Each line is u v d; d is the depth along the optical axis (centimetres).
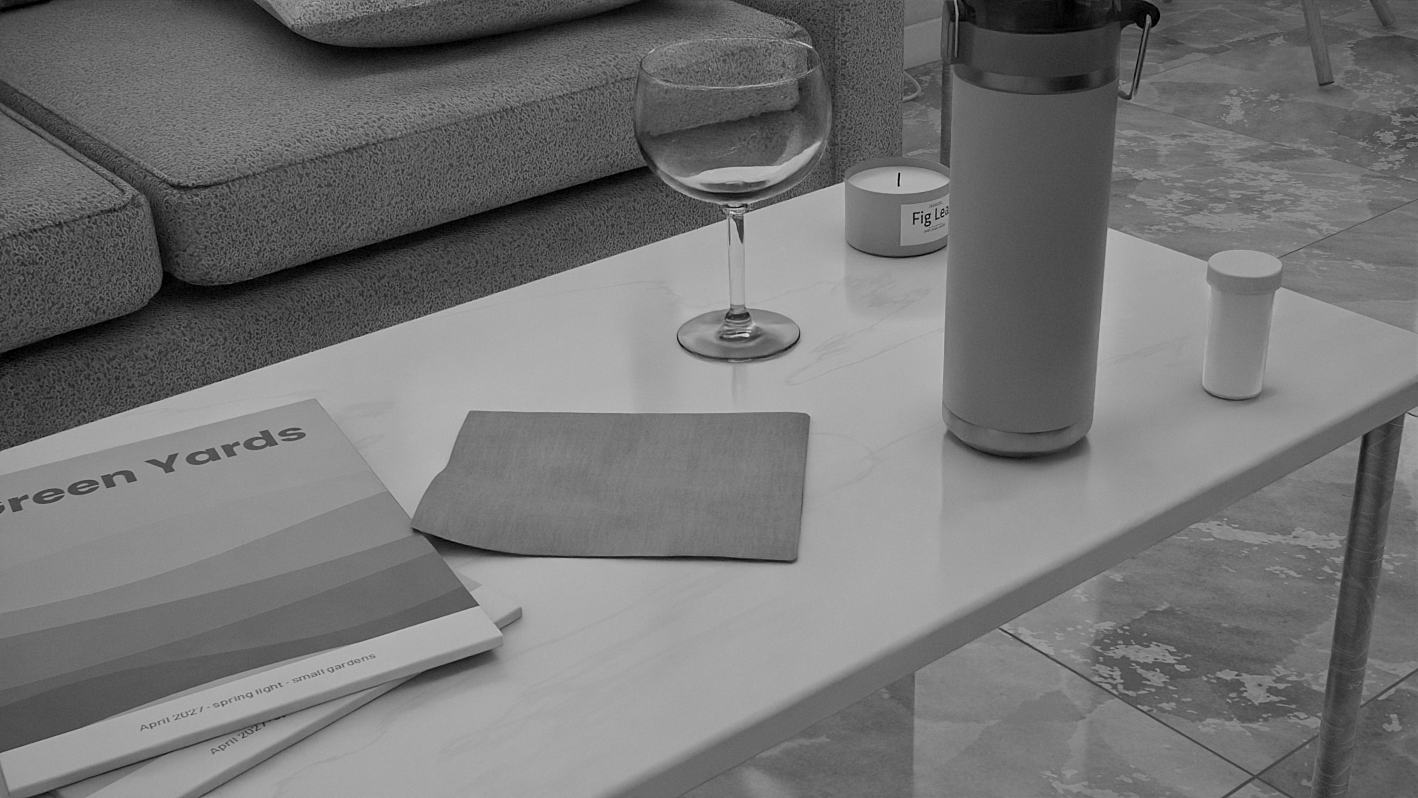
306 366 108.6
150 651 80.1
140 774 73.4
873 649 80.4
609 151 162.2
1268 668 149.1
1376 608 156.3
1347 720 116.3
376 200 149.0
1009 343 91.7
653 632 82.2
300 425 99.1
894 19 179.3
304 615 82.3
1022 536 88.5
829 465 95.5
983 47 86.0
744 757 76.7
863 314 112.5
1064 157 87.1
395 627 81.1
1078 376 93.3
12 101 164.1
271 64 161.4
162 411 103.9
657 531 89.3
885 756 140.5
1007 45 85.2
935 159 262.0
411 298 157.3
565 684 78.9
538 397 103.8
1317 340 107.0
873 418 100.1
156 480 94.1
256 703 76.4
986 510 90.8
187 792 72.4
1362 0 329.7
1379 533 110.1
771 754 141.2
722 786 138.0
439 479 93.0
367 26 155.0
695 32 168.6
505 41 165.9
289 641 80.4
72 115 156.8
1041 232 88.8
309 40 169.7
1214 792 135.5
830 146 182.6
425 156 150.5
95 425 102.6
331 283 153.0
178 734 74.7
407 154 149.4
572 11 165.3
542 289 117.8
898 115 184.4
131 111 152.9
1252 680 147.7
